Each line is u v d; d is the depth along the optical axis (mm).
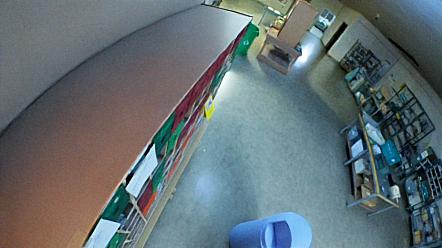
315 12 3472
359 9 5270
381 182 2333
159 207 1334
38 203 194
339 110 4952
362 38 7034
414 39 2093
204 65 540
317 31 12224
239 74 4018
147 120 364
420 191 3190
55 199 211
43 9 243
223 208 2132
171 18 807
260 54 4697
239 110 3299
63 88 380
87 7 373
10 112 264
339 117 4677
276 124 3430
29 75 293
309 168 3041
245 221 2109
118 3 481
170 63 520
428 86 4356
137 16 623
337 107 5015
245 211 2196
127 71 465
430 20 910
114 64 480
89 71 442
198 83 500
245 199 2302
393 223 2915
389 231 2714
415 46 2424
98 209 227
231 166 2546
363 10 4689
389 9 2018
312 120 3996
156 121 367
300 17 3706
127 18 575
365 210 2876
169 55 552
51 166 246
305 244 1126
